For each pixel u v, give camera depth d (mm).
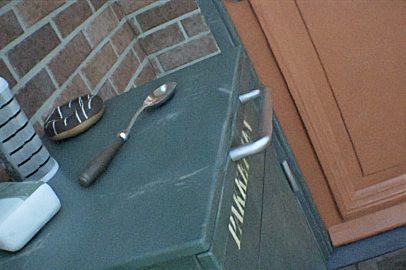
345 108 1593
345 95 1574
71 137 786
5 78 850
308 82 1566
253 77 1529
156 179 528
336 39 1496
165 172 533
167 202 477
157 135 631
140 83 1389
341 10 1454
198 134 579
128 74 1335
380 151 1646
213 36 1459
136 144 637
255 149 537
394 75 1522
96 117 771
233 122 603
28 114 884
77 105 831
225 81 689
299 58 1537
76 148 730
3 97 632
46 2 1060
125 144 654
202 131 581
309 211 1691
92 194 567
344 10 1452
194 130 594
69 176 647
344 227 1785
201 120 610
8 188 580
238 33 1521
